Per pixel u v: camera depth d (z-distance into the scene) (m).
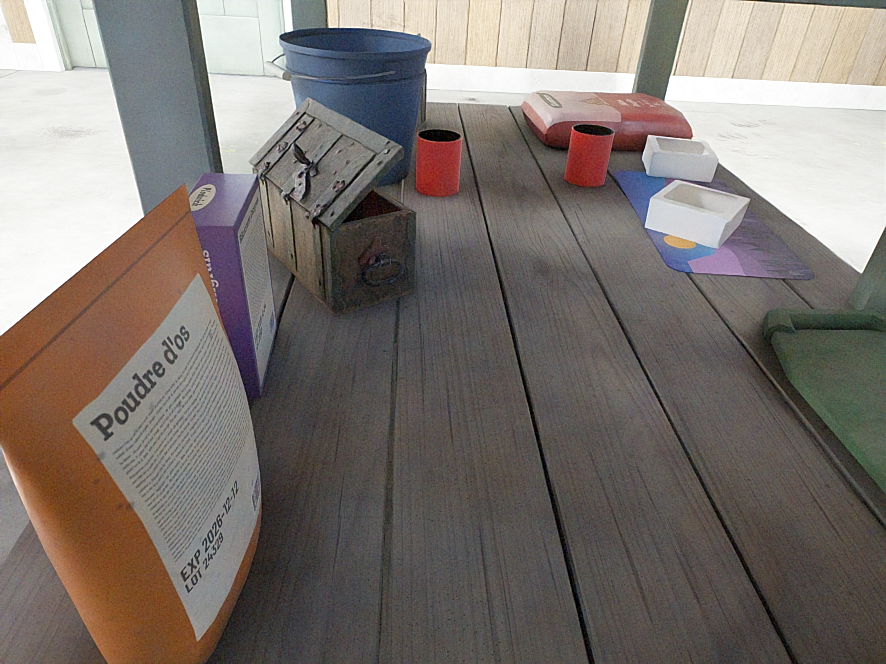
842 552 0.497
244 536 0.420
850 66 2.829
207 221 0.515
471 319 0.762
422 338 0.721
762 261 0.947
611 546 0.489
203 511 0.353
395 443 0.573
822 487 0.556
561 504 0.523
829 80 2.860
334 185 0.707
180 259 0.361
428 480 0.537
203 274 0.384
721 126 2.514
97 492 0.277
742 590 0.462
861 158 2.235
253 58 2.739
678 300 0.831
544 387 0.656
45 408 0.252
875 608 0.456
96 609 0.309
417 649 0.411
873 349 0.691
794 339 0.713
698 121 2.564
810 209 1.765
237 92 2.542
